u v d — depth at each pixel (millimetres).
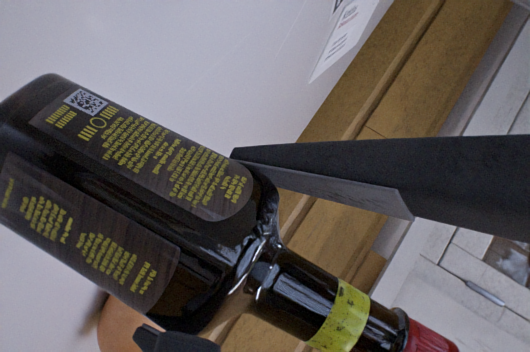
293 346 918
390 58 1139
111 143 141
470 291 977
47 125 137
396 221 1032
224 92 424
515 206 116
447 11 1190
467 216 129
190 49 322
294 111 738
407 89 1113
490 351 910
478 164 124
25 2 182
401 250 934
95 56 237
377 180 137
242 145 578
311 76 698
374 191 138
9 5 176
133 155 141
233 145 543
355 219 1005
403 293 939
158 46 284
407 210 141
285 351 915
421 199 132
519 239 127
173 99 341
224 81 409
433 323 923
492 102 1050
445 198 127
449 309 933
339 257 978
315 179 150
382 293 906
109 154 138
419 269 987
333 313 153
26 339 346
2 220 146
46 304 343
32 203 139
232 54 392
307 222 999
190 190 140
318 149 152
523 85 1141
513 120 1111
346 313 153
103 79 254
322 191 155
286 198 1015
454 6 1196
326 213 1007
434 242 1007
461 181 124
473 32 1172
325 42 664
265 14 407
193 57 332
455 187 125
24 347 351
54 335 388
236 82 437
